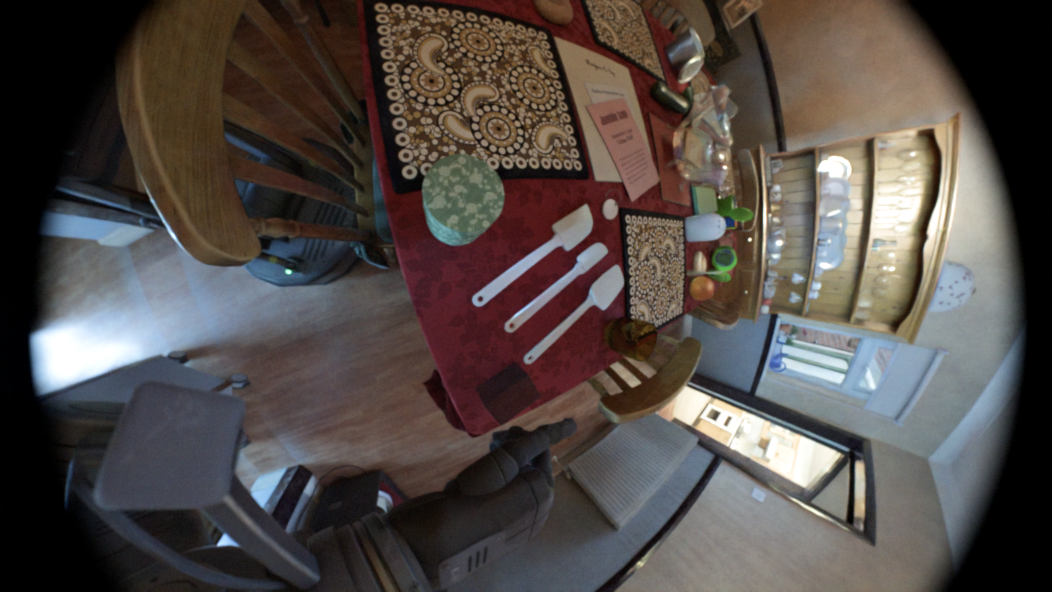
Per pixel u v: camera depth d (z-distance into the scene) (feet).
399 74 0.484
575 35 0.734
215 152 0.230
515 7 0.554
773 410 4.214
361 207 1.176
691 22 1.122
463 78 0.593
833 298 2.598
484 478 0.327
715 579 1.692
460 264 0.813
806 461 6.788
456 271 0.812
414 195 0.666
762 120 2.658
